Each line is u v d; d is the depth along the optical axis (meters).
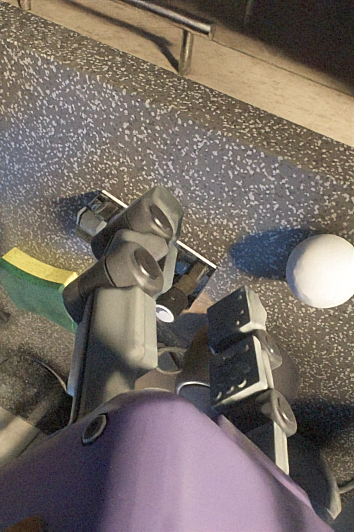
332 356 0.340
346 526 0.274
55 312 0.452
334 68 0.412
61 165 0.335
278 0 0.491
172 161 0.282
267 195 0.266
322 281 0.239
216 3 0.461
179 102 0.262
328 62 0.417
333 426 0.407
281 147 0.250
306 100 0.368
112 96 0.269
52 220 0.391
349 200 0.243
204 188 0.285
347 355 0.331
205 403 0.331
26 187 0.375
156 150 0.282
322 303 0.249
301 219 0.267
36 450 0.057
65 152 0.323
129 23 0.403
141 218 0.109
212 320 0.152
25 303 0.472
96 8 0.412
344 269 0.238
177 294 0.306
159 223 0.112
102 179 0.324
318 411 0.402
